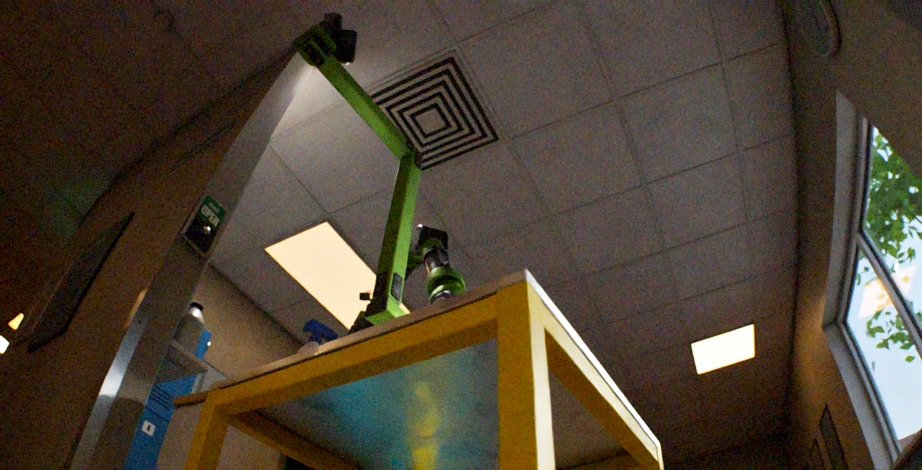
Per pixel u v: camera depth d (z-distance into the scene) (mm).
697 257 3256
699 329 3849
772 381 4533
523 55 2311
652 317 3731
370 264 3360
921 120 1190
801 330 3590
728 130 2541
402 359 552
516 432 394
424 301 3632
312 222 3100
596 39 2232
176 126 2580
